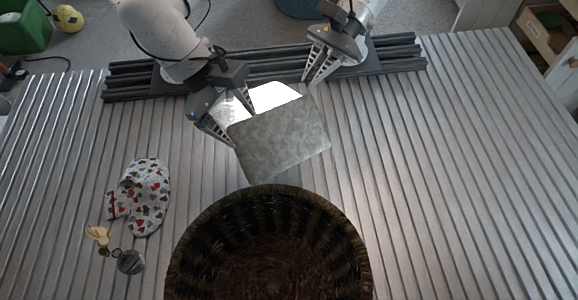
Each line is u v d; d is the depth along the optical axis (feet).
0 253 2.654
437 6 7.966
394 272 2.478
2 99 6.497
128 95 3.387
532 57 6.575
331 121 3.233
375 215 2.717
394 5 8.039
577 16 4.936
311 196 2.469
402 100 3.344
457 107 3.276
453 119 3.200
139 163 2.982
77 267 2.612
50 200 2.882
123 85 3.533
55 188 2.943
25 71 7.078
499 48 3.692
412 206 2.747
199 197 2.851
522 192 2.782
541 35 5.587
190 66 1.743
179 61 1.718
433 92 3.390
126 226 2.734
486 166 2.921
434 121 3.195
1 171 3.054
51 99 3.503
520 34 6.428
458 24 5.983
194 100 1.841
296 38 7.517
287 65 3.558
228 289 2.439
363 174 2.918
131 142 3.178
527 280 2.422
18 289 2.505
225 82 1.707
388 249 2.569
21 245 2.681
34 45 7.344
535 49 6.686
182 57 1.712
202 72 1.810
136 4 1.550
